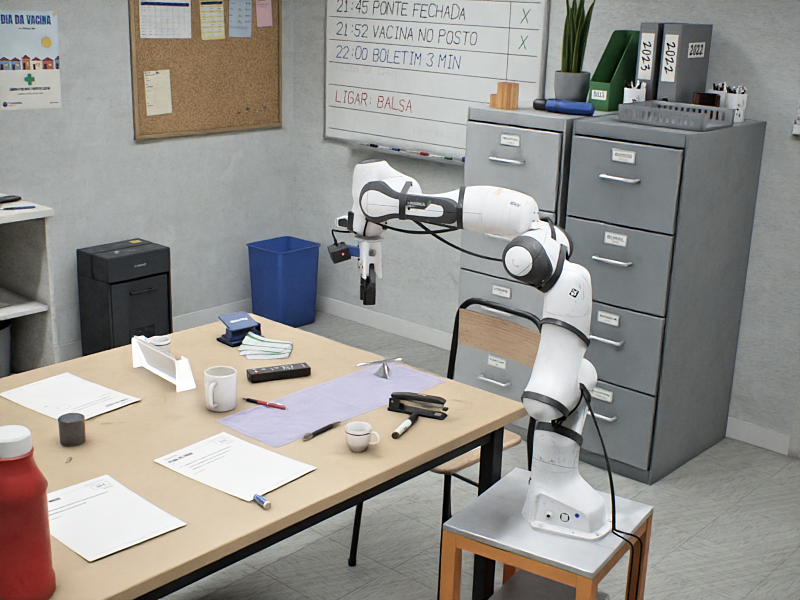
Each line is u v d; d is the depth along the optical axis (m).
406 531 3.654
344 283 5.889
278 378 2.880
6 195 4.416
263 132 5.747
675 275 3.818
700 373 4.175
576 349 2.426
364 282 2.711
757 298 4.320
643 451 4.020
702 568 3.486
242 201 5.743
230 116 5.536
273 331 3.276
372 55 5.391
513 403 2.777
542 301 4.186
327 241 5.910
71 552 1.989
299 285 5.677
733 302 4.267
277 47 5.672
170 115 5.253
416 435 2.559
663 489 4.031
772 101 4.115
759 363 4.372
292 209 6.035
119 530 2.071
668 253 3.781
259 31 5.557
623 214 3.869
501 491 2.722
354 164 5.653
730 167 3.967
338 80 5.582
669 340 3.899
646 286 3.867
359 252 2.698
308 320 5.799
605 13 4.506
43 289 4.351
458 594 2.611
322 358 3.057
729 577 3.438
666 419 4.030
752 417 4.441
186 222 5.489
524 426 4.375
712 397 4.318
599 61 4.293
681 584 3.388
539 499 2.535
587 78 4.373
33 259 4.354
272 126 5.760
